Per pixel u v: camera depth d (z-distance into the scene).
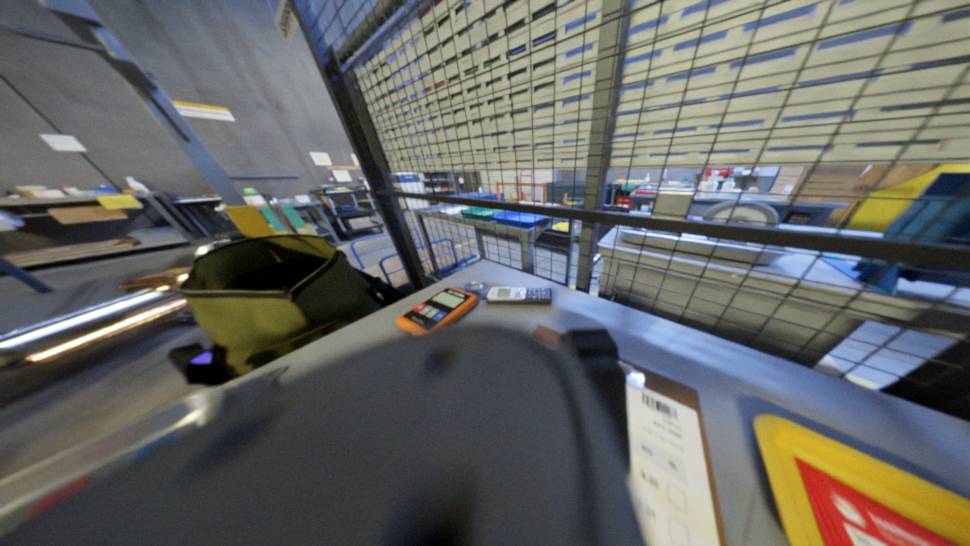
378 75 0.723
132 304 0.954
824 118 0.255
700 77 0.300
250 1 2.723
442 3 0.471
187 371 0.306
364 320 0.366
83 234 2.262
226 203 0.617
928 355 0.931
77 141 2.135
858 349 0.967
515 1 0.394
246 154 2.988
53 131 2.044
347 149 3.881
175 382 0.858
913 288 0.312
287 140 3.266
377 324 0.355
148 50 2.301
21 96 1.919
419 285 1.276
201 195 2.695
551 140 0.460
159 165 2.504
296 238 0.650
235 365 0.330
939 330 0.290
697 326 0.516
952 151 0.215
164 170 2.536
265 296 0.338
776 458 0.170
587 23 0.347
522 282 0.483
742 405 0.226
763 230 0.260
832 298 0.317
